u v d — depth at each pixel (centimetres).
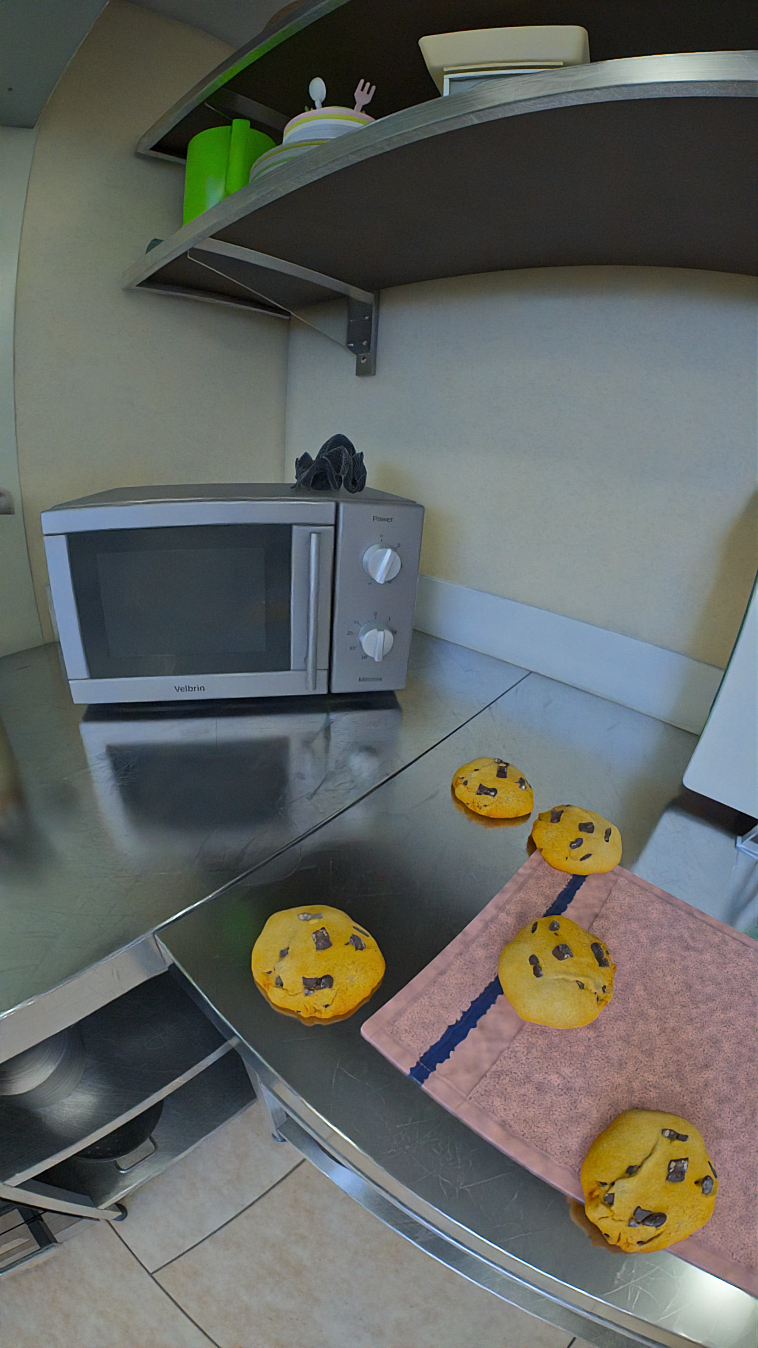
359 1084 21.2
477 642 80.8
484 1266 37.1
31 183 39.1
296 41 25.5
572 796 45.9
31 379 56.5
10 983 23.4
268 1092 46.2
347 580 54.5
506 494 69.3
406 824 42.0
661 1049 21.0
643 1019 23.2
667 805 44.2
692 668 56.5
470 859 38.1
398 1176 16.2
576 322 52.0
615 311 47.7
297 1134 61.0
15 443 58.8
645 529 56.4
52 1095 37.1
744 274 32.9
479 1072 21.4
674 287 40.9
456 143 25.8
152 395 72.8
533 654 74.0
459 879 36.1
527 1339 27.1
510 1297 30.9
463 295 61.1
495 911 32.6
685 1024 22.2
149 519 46.7
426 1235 43.6
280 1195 58.9
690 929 29.3
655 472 52.9
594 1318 15.8
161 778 45.5
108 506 45.2
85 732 51.5
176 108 36.7
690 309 40.9
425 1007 25.6
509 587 74.2
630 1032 22.5
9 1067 34.6
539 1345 25.4
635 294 44.8
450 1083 20.9
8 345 51.1
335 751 52.0
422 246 49.7
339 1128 18.7
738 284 35.0
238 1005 25.4
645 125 16.6
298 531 50.8
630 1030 22.7
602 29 16.3
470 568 78.2
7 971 24.1
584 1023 23.1
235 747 51.5
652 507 54.8
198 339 74.1
